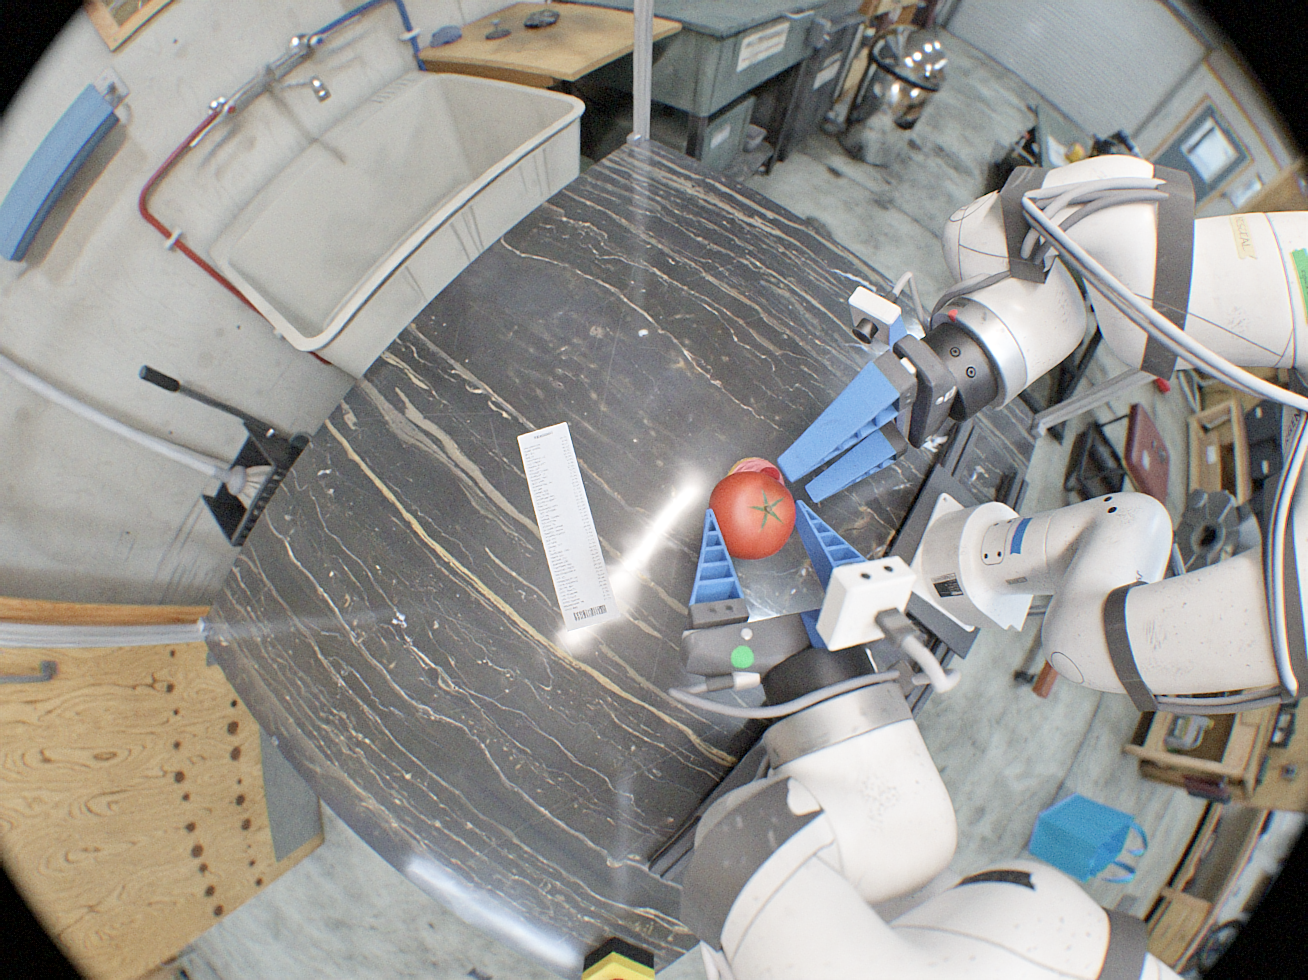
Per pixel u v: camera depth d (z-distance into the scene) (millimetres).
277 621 443
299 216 582
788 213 575
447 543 470
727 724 437
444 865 388
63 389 299
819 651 193
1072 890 54
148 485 606
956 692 1175
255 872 624
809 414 507
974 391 211
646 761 427
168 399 584
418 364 513
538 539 473
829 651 191
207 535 859
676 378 513
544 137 523
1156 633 107
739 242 558
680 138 1033
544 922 375
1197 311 76
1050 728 1128
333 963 842
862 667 185
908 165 1664
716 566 255
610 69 792
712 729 435
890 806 129
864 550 476
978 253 182
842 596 158
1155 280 91
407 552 467
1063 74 1872
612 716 437
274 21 261
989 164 1757
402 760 417
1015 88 2260
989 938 52
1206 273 63
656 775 424
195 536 814
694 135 893
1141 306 90
